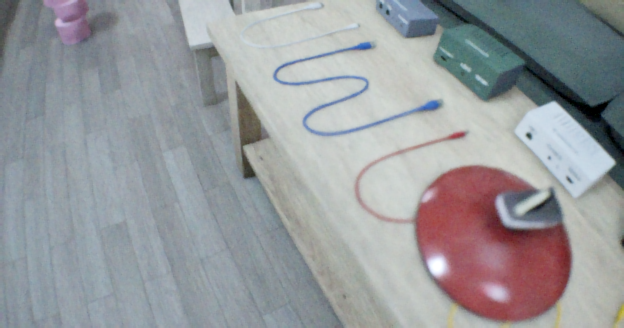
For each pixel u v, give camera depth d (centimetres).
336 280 63.8
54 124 98.8
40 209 79.6
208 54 95.6
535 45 77.3
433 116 51.6
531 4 84.3
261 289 74.1
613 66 72.9
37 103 104.2
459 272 33.6
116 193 85.6
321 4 70.1
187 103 109.1
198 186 89.7
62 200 82.2
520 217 31.7
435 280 34.4
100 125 100.2
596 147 44.2
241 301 71.9
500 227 35.3
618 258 37.5
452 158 46.4
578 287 34.8
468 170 42.2
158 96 110.2
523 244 34.0
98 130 98.9
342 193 41.4
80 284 69.1
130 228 79.9
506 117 53.4
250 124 78.9
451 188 39.8
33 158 89.6
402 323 32.0
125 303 68.2
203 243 79.7
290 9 68.9
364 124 49.1
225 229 82.6
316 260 66.1
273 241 81.9
